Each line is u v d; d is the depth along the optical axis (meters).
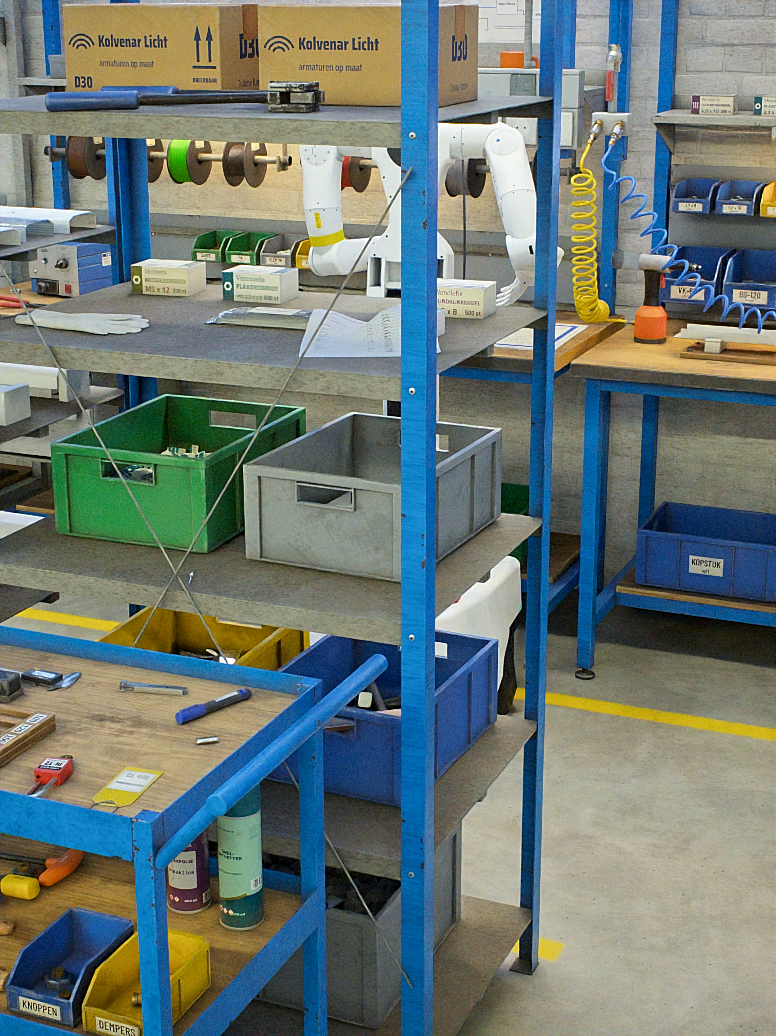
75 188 5.743
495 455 3.003
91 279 5.356
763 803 4.004
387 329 2.704
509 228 4.027
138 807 2.150
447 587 2.723
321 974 2.595
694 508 5.027
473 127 4.112
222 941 2.463
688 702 4.567
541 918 3.514
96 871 2.659
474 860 3.747
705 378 4.306
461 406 5.404
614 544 5.325
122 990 2.322
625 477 5.250
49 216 3.178
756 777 4.135
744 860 3.744
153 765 2.265
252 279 3.024
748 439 5.060
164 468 2.859
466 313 2.882
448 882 3.202
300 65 2.654
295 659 3.042
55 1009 2.259
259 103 2.710
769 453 5.047
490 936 3.223
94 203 5.733
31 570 2.820
